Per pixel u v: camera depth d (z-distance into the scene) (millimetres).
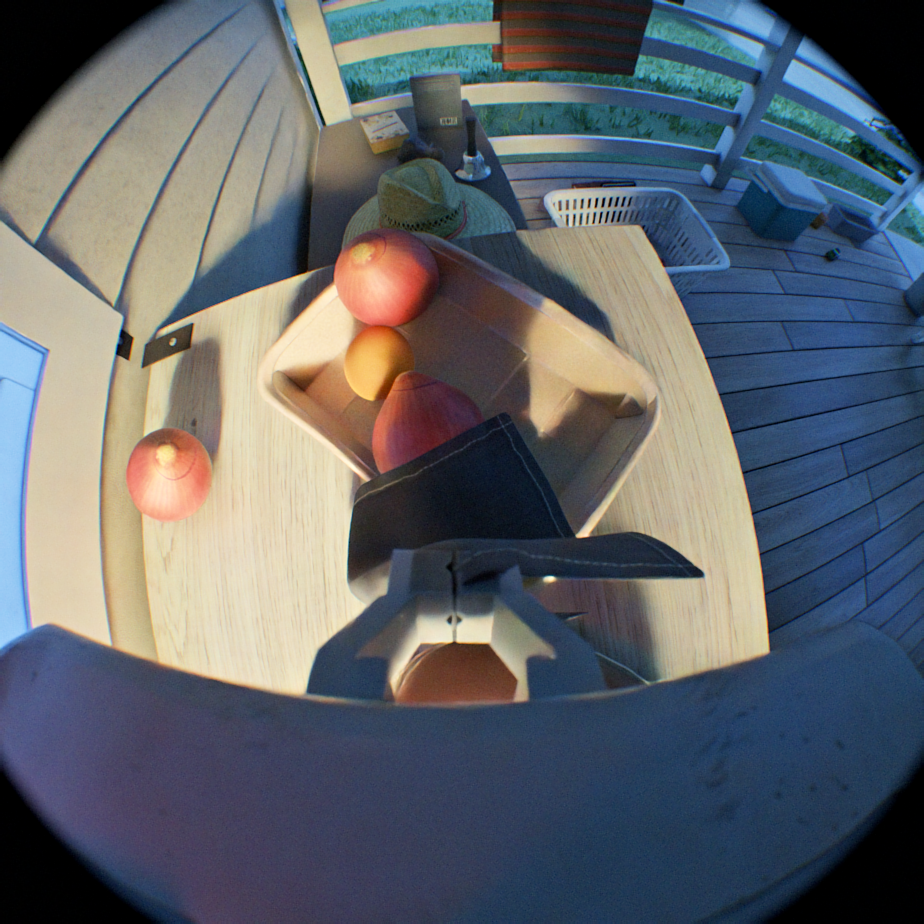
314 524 260
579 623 237
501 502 203
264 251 619
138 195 260
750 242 1302
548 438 264
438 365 280
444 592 79
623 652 231
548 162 1430
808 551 1011
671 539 245
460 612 82
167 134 281
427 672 182
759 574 234
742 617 228
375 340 230
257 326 300
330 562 254
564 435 264
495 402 272
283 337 247
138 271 287
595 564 95
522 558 89
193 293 399
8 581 126
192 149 348
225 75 375
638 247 299
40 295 159
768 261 1277
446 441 195
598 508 211
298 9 500
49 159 124
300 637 244
